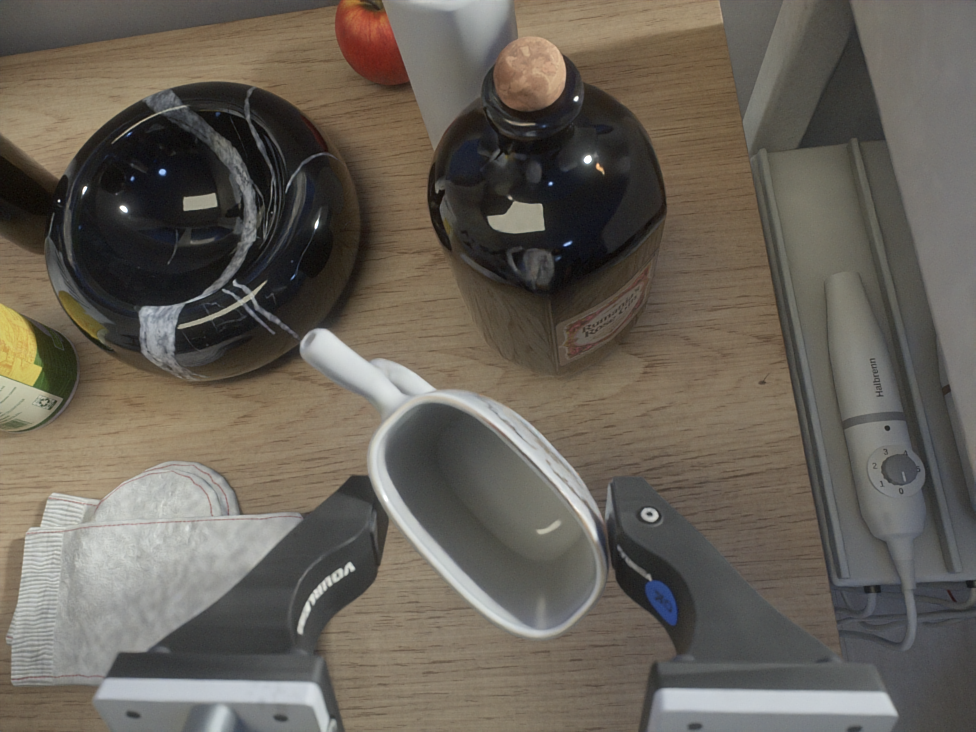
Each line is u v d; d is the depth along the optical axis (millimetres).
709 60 485
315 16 544
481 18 343
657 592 177
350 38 469
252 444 447
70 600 415
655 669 135
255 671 137
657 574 175
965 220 286
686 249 446
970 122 276
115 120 451
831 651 147
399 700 390
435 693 389
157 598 395
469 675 389
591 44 502
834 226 548
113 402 469
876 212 546
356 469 433
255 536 399
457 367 443
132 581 405
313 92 522
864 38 360
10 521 453
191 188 475
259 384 458
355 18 462
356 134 506
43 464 462
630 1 508
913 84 316
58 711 413
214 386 462
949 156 293
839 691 130
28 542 434
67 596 417
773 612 156
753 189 452
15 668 414
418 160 492
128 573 407
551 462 210
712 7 497
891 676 1043
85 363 480
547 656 387
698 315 432
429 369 445
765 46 630
